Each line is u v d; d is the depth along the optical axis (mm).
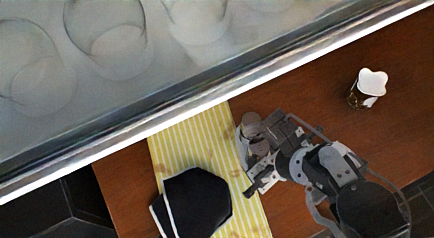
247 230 704
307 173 504
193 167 741
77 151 362
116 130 390
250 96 808
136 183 745
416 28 860
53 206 623
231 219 703
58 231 648
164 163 756
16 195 382
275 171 572
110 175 752
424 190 1617
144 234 709
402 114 784
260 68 391
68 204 624
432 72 818
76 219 639
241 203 723
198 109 407
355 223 399
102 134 383
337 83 814
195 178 722
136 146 773
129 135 382
